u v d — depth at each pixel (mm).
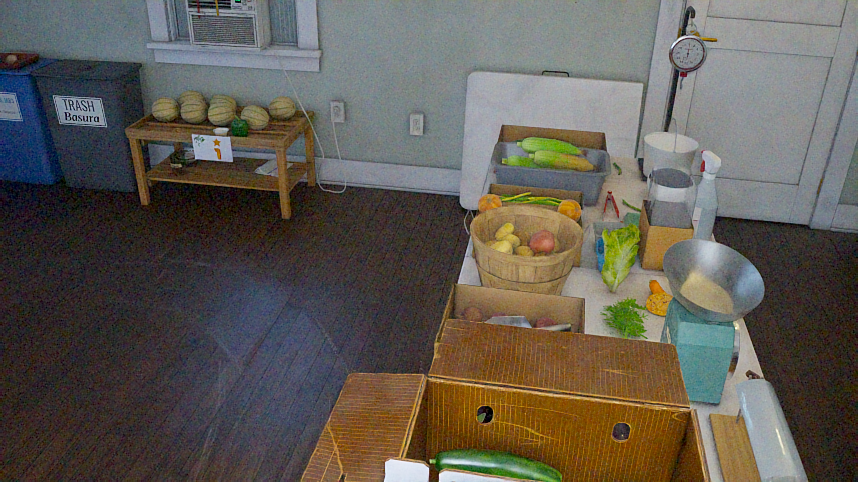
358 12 3833
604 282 1939
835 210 3888
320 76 4040
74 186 4203
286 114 4011
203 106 3949
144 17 4044
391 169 4221
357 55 3947
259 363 2813
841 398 2695
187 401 2607
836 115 3667
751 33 3552
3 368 2735
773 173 3882
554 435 1103
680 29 3605
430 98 3995
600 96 3724
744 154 3860
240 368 2783
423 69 3923
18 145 4125
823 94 3632
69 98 3908
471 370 1100
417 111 4044
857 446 2468
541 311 1751
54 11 4115
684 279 1586
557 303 1731
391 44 3887
